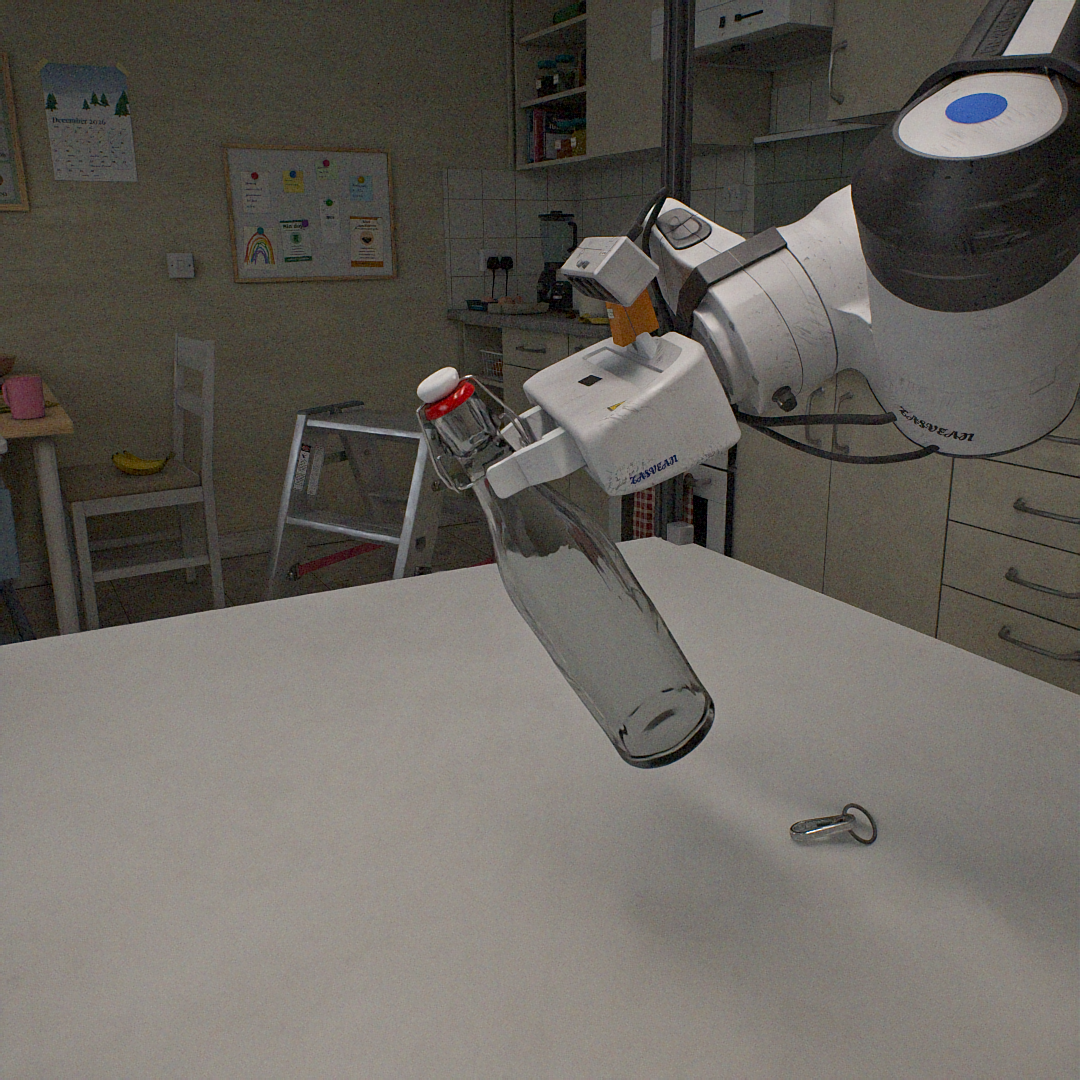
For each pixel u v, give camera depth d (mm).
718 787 807
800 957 613
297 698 976
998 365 458
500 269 4230
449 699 970
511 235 4255
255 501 4004
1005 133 403
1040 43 463
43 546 3672
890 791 798
